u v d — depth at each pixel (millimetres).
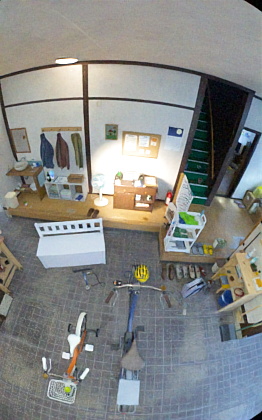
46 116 2520
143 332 1914
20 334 1692
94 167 3210
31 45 804
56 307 2083
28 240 2924
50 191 3421
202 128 3628
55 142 2875
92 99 2305
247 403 886
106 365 1560
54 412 983
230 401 1013
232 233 3002
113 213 3253
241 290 1894
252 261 1825
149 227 3093
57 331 1827
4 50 730
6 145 2800
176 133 2577
